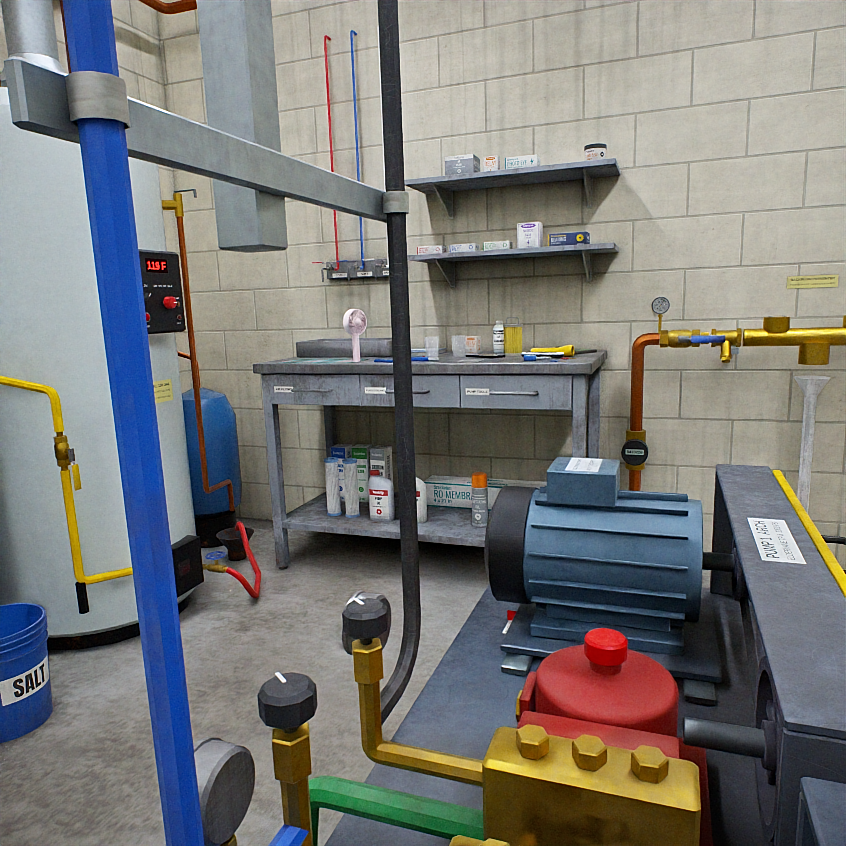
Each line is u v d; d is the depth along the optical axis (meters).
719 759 0.808
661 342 2.606
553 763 0.584
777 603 0.662
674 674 0.962
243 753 0.476
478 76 2.807
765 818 0.684
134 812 1.519
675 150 2.609
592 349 2.718
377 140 3.006
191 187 3.379
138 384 0.342
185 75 3.272
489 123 2.827
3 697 1.764
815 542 0.837
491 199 2.884
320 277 3.229
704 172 2.589
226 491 3.169
